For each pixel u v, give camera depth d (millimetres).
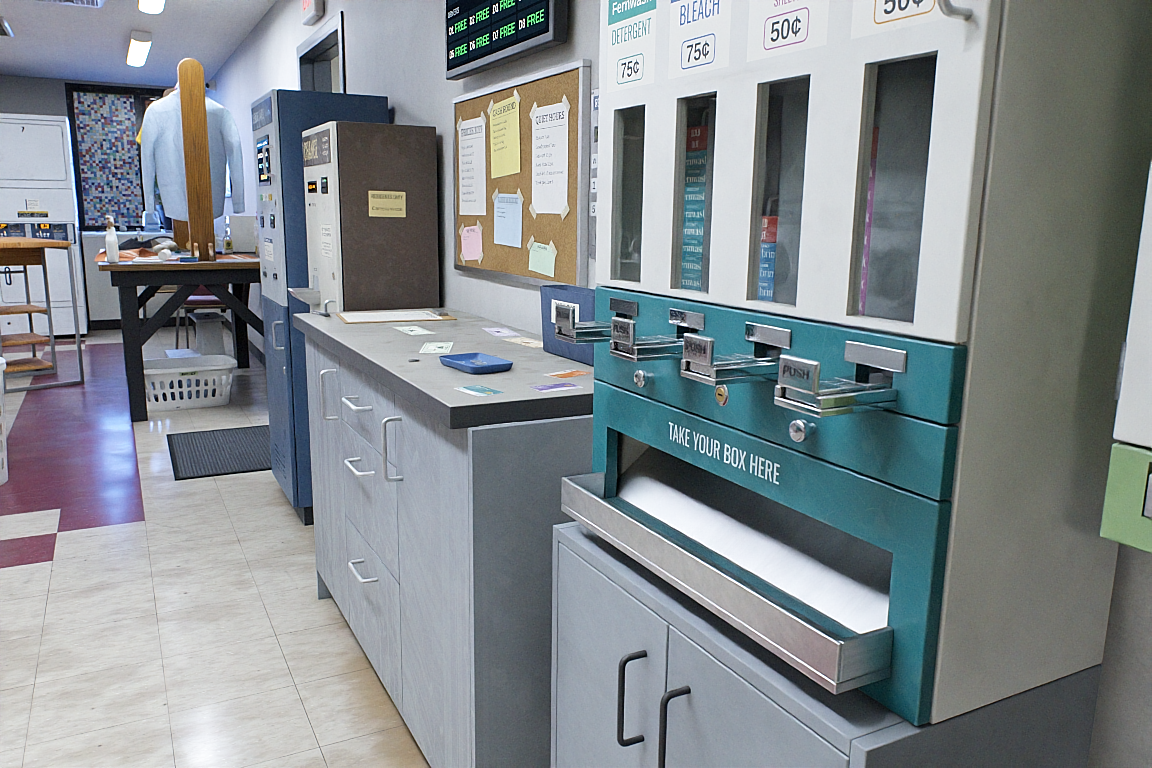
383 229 2839
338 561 2490
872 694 923
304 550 3222
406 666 1926
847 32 881
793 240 1137
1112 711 1033
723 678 1039
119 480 4010
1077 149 825
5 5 5498
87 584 2911
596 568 1306
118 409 5394
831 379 881
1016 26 758
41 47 6968
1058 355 868
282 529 3428
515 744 1597
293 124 3172
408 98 3186
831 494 953
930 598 847
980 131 764
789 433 971
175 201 5222
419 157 2851
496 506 1491
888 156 989
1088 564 958
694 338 981
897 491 871
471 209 2669
